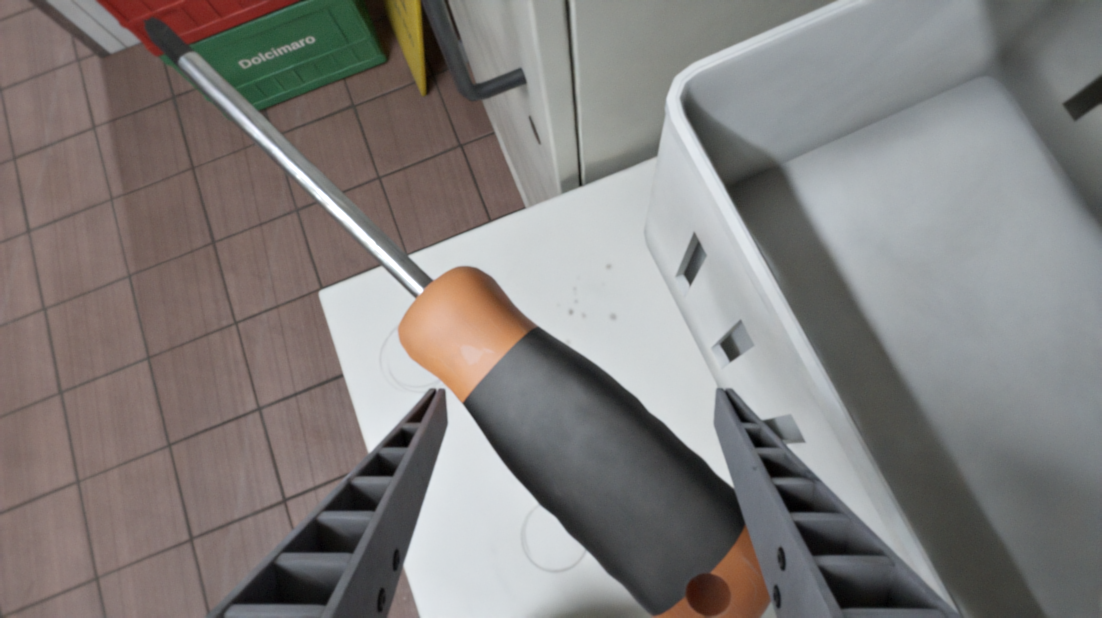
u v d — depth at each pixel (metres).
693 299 0.431
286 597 0.099
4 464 1.405
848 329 0.476
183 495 1.370
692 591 0.140
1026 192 0.493
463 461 0.475
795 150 0.494
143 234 1.519
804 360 0.282
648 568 0.134
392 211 1.501
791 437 0.459
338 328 0.504
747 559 0.132
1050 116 0.487
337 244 1.487
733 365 0.405
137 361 1.447
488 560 0.457
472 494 0.469
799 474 0.121
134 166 1.564
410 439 0.139
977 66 0.494
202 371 1.432
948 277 0.481
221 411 1.408
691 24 0.388
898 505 0.265
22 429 1.422
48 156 1.585
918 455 0.452
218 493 1.366
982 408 0.457
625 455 0.135
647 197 0.516
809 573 0.093
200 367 1.434
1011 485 0.444
